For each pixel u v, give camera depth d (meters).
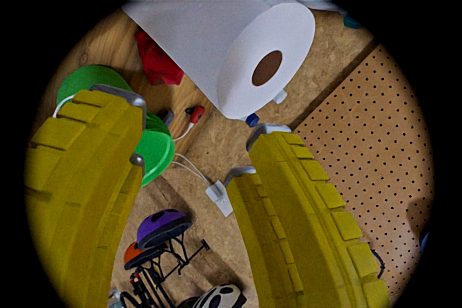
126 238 1.424
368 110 0.388
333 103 0.428
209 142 0.710
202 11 0.129
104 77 0.278
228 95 0.173
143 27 0.211
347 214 0.059
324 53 0.428
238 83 0.166
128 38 0.293
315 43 0.433
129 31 0.283
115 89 0.053
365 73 0.372
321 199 0.059
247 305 0.786
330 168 0.466
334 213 0.057
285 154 0.068
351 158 0.432
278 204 0.065
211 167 0.732
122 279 1.792
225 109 0.190
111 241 0.057
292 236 0.059
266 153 0.069
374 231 0.431
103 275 0.050
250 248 0.083
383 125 0.376
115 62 0.315
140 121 0.057
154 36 0.198
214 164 0.719
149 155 0.379
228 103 0.184
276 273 0.071
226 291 0.713
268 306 0.067
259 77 0.196
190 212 0.869
